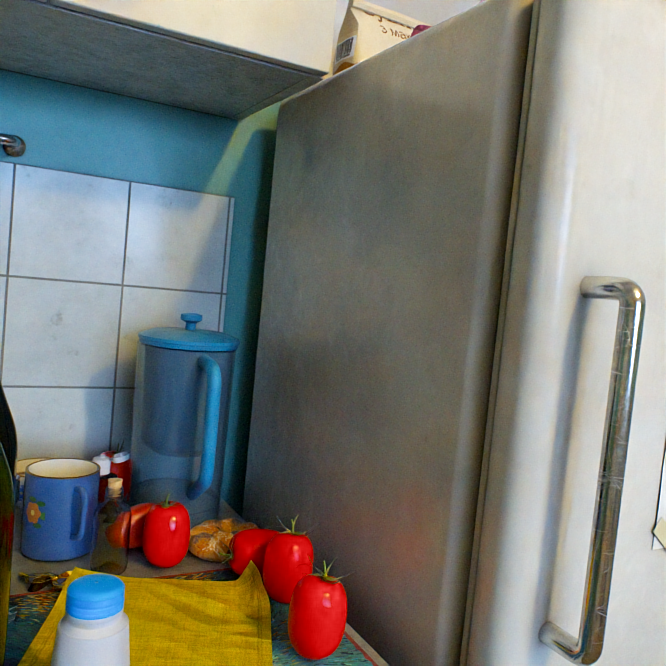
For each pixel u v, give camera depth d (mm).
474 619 551
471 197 581
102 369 961
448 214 608
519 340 522
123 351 973
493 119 563
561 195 505
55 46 751
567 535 539
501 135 558
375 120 731
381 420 687
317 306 829
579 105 501
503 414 532
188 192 994
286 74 772
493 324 567
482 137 573
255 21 712
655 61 532
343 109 797
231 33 701
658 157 545
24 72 870
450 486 585
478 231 571
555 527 531
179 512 739
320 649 574
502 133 558
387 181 703
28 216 896
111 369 967
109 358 964
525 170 528
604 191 520
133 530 770
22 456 922
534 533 522
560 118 503
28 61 819
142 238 969
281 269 932
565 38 501
